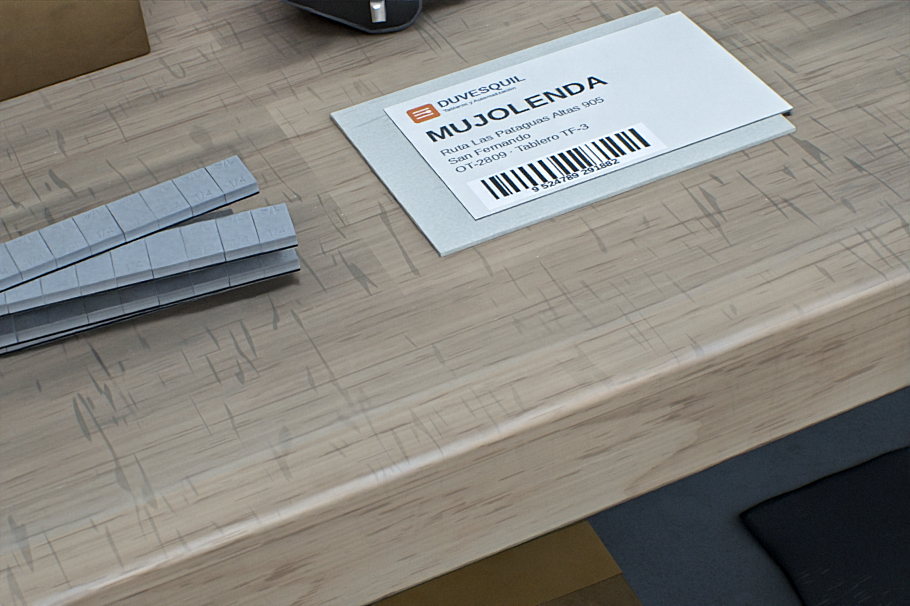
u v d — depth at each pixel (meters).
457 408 0.488
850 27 0.607
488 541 0.498
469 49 0.620
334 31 0.639
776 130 0.564
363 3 0.627
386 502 0.476
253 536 0.465
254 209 0.535
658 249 0.529
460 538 0.493
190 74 0.628
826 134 0.563
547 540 1.173
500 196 0.552
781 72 0.591
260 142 0.592
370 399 0.494
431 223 0.547
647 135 0.568
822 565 1.397
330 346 0.512
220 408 0.498
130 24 0.632
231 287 0.529
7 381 0.515
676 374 0.494
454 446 0.478
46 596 0.452
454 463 0.479
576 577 1.147
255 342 0.517
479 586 1.150
